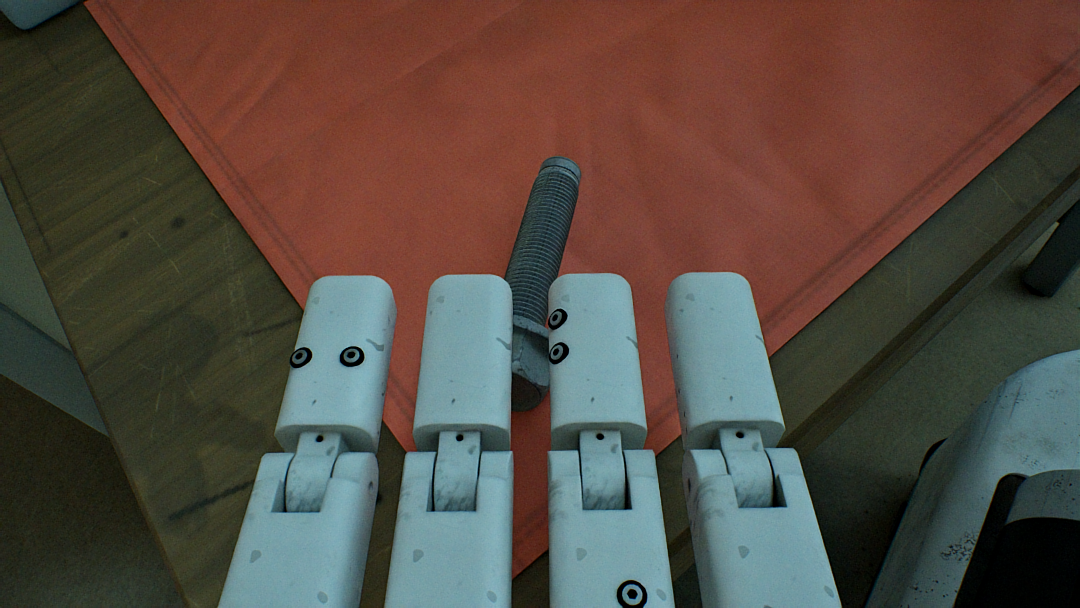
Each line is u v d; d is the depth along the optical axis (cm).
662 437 15.3
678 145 19.7
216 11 27.0
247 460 16.6
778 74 20.7
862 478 87.0
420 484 9.3
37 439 108.1
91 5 28.7
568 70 22.1
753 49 21.4
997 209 17.3
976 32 20.4
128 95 25.1
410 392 16.8
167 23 27.0
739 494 9.5
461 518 9.0
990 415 51.8
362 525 9.5
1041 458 49.1
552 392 10.5
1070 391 51.3
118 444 17.4
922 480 61.0
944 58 20.0
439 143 21.2
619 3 23.5
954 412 89.6
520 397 15.3
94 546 97.2
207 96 24.2
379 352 11.0
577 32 23.0
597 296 11.4
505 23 23.8
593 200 19.1
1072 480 43.5
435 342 10.9
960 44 20.2
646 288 17.4
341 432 10.2
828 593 8.3
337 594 8.5
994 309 96.3
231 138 22.8
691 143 19.7
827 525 84.7
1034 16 20.4
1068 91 18.7
